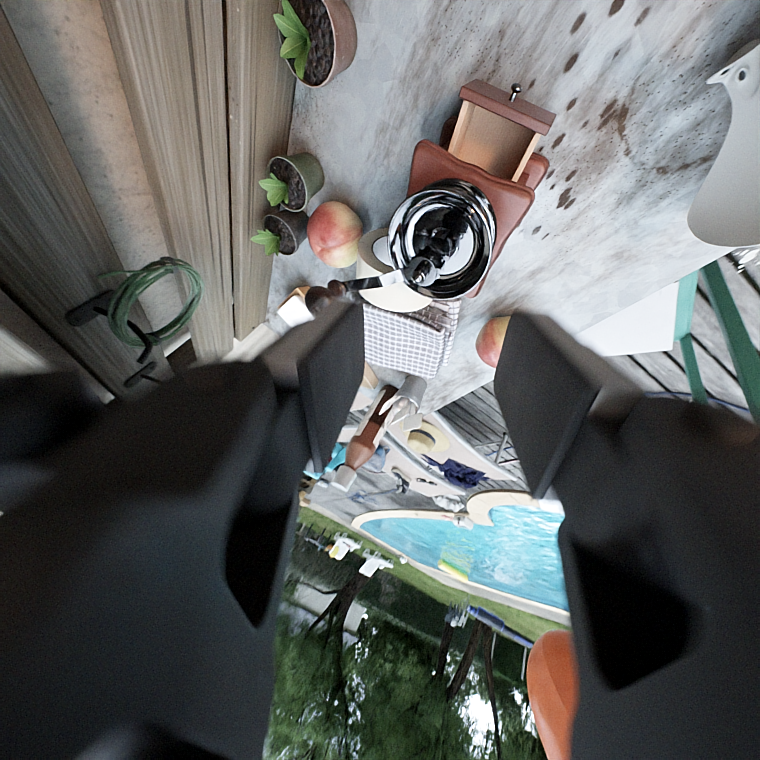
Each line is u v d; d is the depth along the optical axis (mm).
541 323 54
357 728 11031
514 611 8554
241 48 248
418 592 18709
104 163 290
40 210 198
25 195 186
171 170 261
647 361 1255
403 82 288
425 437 1841
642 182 272
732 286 950
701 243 287
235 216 390
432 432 1847
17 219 190
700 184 258
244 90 274
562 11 221
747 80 207
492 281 404
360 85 304
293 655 10499
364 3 260
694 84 221
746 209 233
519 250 360
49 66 220
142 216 360
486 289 416
